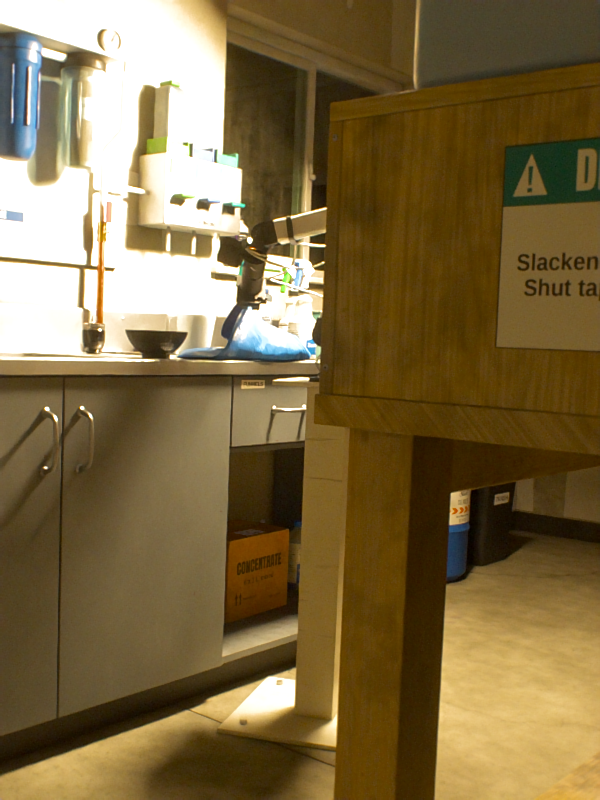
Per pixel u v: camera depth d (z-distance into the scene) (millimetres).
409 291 1048
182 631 2468
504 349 977
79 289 2946
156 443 2356
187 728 2400
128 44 3017
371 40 3959
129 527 2309
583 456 1536
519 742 2389
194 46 3227
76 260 2907
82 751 2240
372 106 1072
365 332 1086
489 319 987
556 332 940
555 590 3926
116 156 2992
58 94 2814
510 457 1349
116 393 2250
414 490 1093
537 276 952
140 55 3056
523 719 2540
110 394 2237
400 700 1104
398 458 1096
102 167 2906
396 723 1107
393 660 1107
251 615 3020
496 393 984
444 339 1022
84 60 2715
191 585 2481
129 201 3067
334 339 1116
